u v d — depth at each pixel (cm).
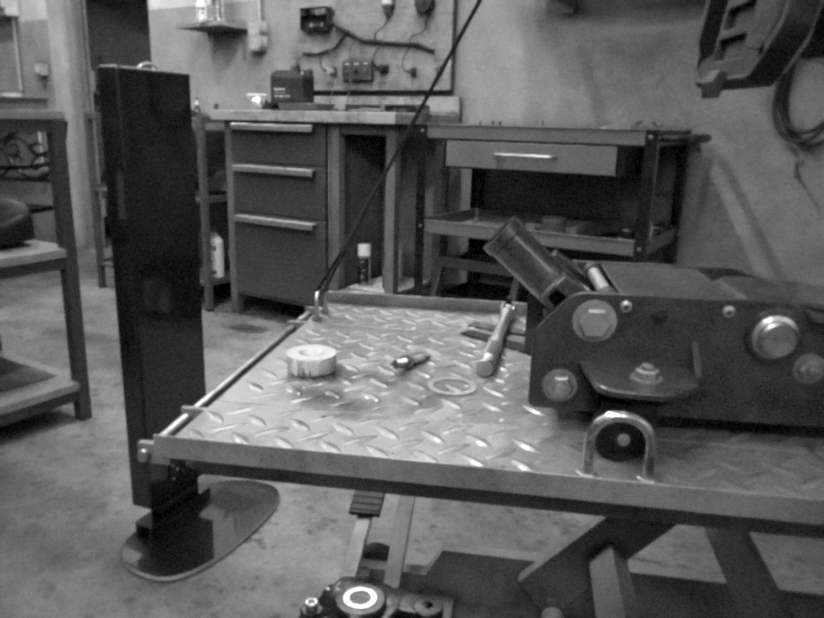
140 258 134.9
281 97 304.6
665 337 69.1
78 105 441.6
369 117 256.1
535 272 75.4
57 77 431.3
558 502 68.9
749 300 67.2
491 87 281.7
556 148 224.7
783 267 239.3
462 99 289.4
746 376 69.0
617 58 254.2
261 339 285.6
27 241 202.9
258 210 298.4
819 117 225.3
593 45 257.7
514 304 115.4
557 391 70.4
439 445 69.9
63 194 190.2
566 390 70.2
